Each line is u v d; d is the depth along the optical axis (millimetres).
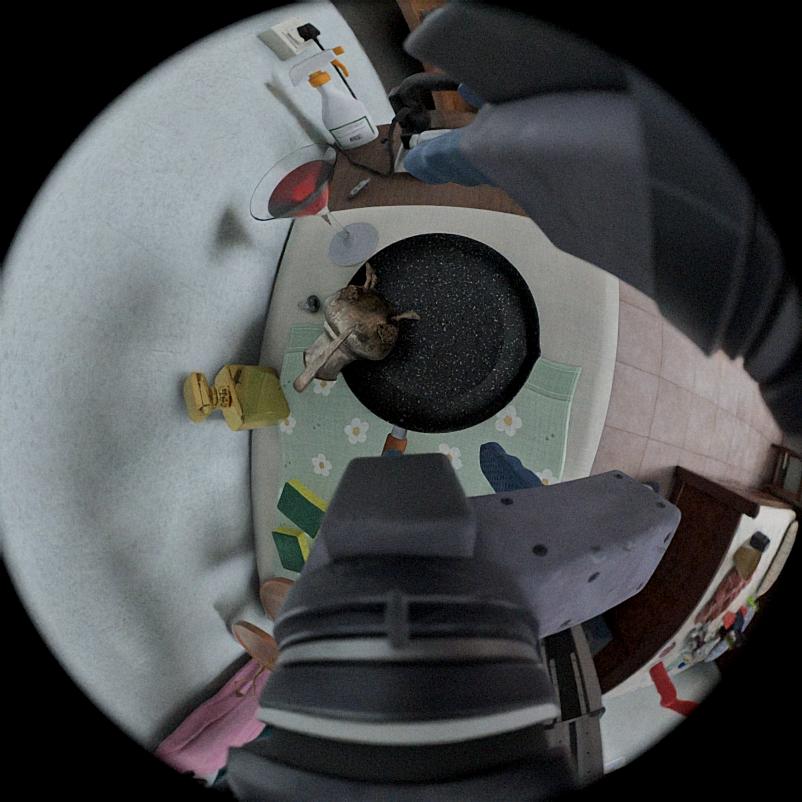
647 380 778
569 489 77
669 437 748
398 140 270
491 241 250
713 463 616
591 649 620
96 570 102
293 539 342
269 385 319
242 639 296
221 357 302
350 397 317
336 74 174
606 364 227
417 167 74
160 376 213
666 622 362
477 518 71
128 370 167
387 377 290
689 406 689
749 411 446
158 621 174
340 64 99
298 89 154
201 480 298
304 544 356
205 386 225
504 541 59
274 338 348
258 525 403
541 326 245
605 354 226
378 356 230
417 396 282
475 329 257
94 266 86
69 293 68
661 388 752
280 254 345
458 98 384
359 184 284
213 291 254
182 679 160
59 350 74
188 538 270
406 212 276
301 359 334
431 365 275
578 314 230
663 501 51
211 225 206
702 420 653
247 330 336
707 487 471
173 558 237
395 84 331
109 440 151
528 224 234
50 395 70
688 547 477
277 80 110
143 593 166
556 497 74
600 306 220
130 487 180
